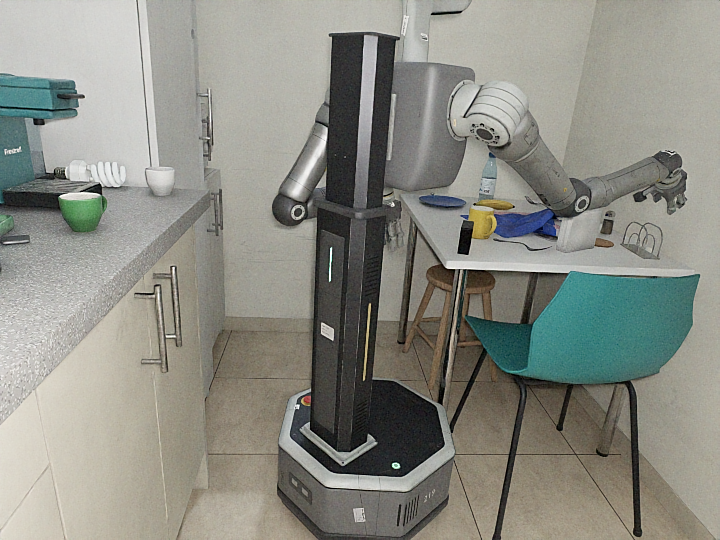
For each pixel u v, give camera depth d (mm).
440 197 2115
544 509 1477
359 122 987
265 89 2034
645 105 1680
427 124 1001
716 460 1333
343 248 1075
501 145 1022
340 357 1165
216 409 1822
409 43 1068
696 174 1441
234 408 1835
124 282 669
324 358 1209
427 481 1255
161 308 825
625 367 1239
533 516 1449
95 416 684
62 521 605
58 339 502
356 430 1248
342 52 981
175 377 1075
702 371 1392
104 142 1127
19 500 511
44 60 1058
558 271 1391
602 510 1488
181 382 1125
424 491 1260
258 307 2381
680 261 1492
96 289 592
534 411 1942
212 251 2007
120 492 785
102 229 819
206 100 2032
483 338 1481
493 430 1814
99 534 711
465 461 1649
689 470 1427
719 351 1336
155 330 928
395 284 2392
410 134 1031
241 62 1991
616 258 1479
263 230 2247
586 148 2044
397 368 2177
